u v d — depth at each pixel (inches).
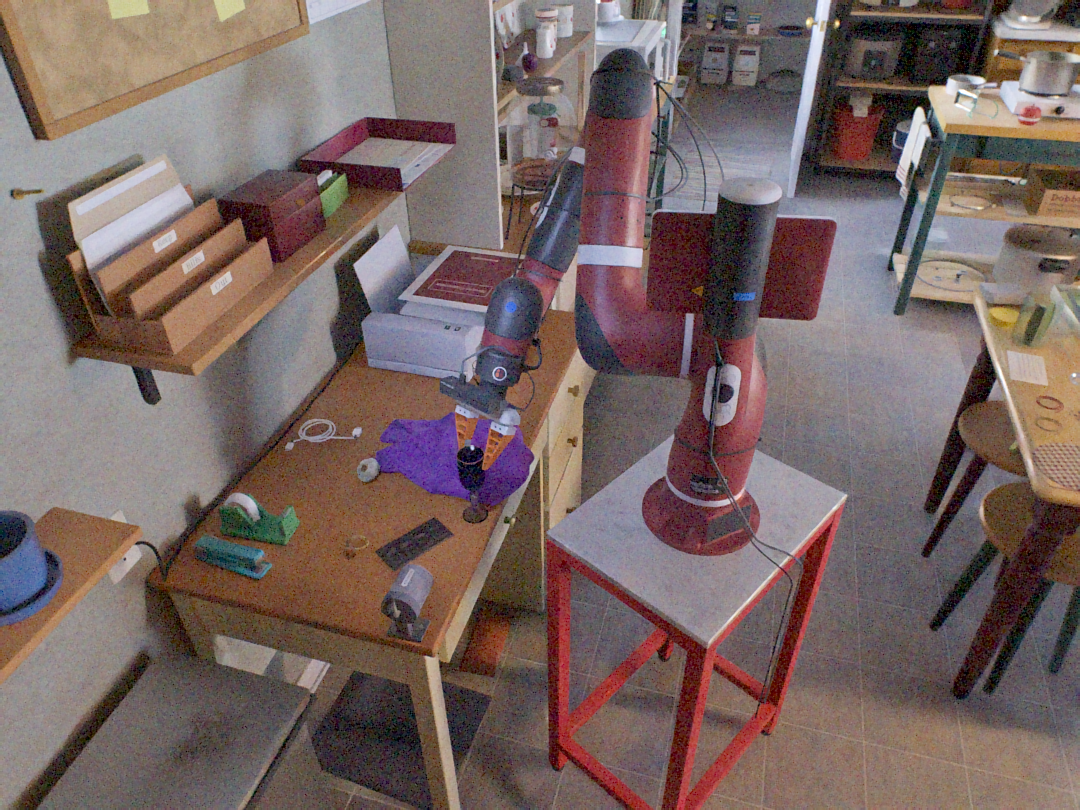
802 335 132.95
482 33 71.36
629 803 64.53
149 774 46.48
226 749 47.68
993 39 165.19
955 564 91.50
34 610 38.39
